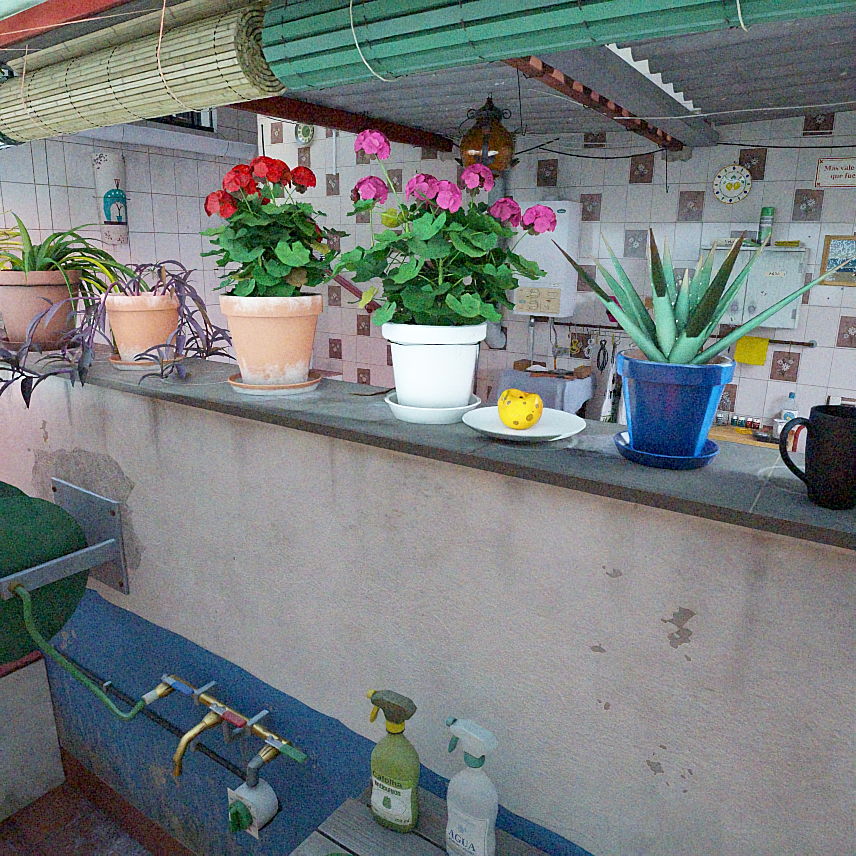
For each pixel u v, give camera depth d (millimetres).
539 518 990
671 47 2247
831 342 3382
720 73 2502
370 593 1222
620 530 921
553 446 1065
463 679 1139
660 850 988
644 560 910
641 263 3842
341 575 1256
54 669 2115
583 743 1027
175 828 1870
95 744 2058
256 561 1394
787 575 809
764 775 874
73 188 3140
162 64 1425
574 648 1002
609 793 1019
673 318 926
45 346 1934
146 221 3486
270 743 1362
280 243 1315
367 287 4998
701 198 3590
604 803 1028
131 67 1484
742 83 2742
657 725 949
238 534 1410
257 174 1283
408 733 1243
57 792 2213
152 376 1588
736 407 3710
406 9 1073
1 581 1460
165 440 1491
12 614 1519
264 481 1326
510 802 1136
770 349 3552
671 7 888
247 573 1420
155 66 1439
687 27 918
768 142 3355
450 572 1106
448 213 1167
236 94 1399
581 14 948
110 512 1663
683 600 890
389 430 1142
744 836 907
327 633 1314
